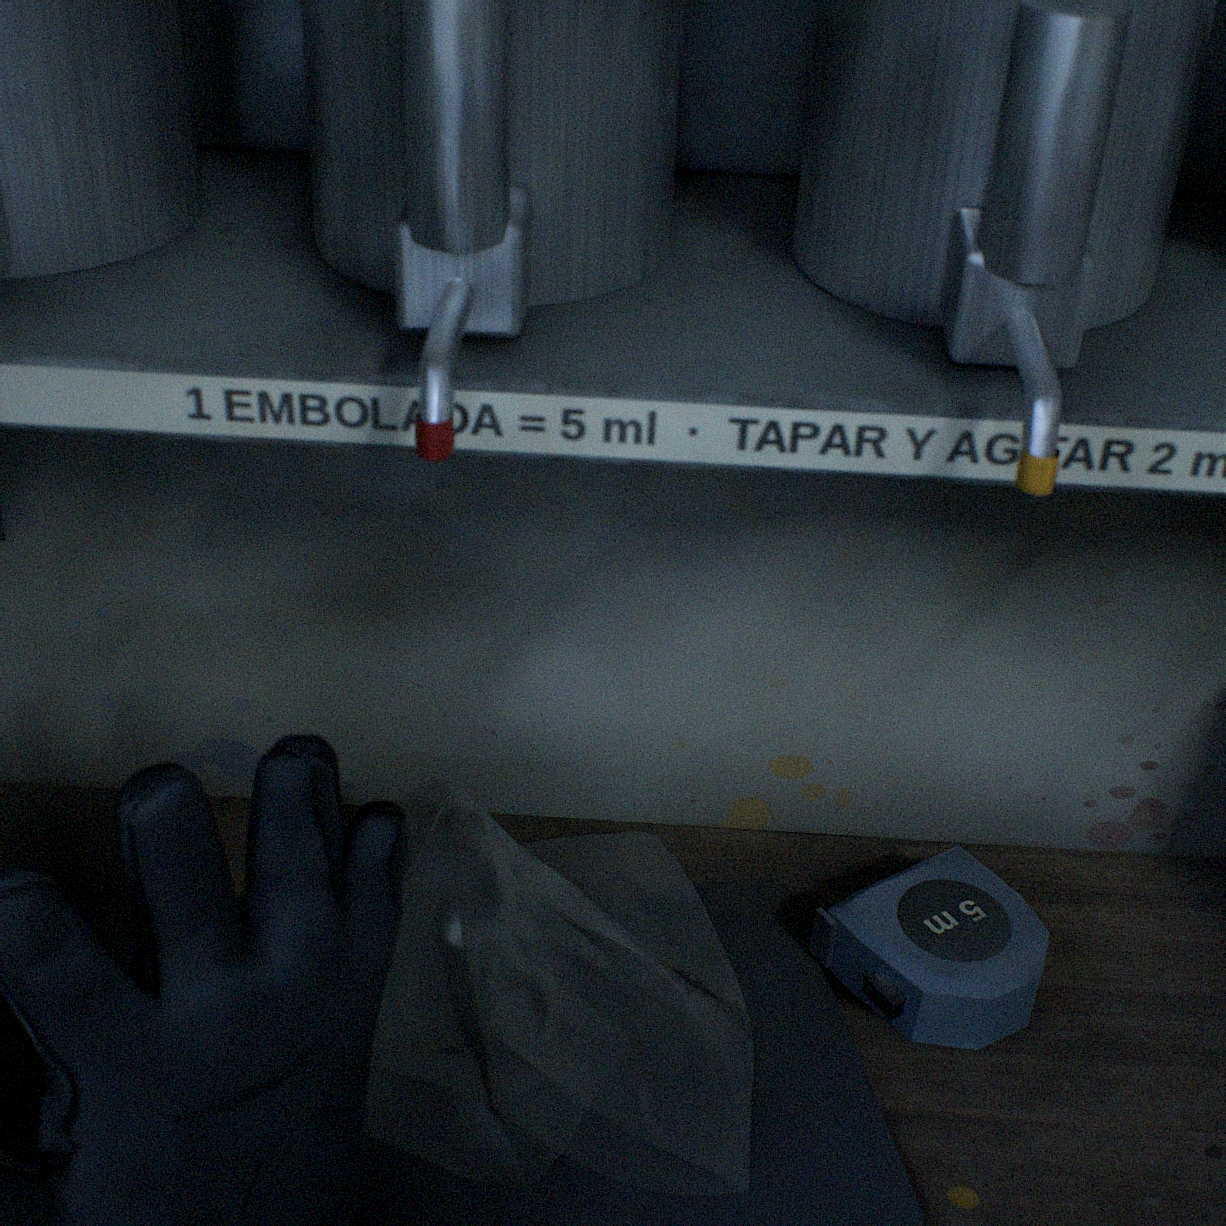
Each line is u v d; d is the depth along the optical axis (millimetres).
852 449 429
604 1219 547
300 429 434
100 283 465
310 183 536
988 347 426
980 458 428
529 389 425
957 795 707
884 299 462
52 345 432
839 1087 595
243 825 707
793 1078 598
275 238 497
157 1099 419
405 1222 543
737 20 528
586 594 663
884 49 433
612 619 669
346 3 430
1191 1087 608
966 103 426
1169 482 429
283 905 427
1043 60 382
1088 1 385
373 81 436
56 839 696
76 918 386
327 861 427
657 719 694
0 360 428
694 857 700
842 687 680
